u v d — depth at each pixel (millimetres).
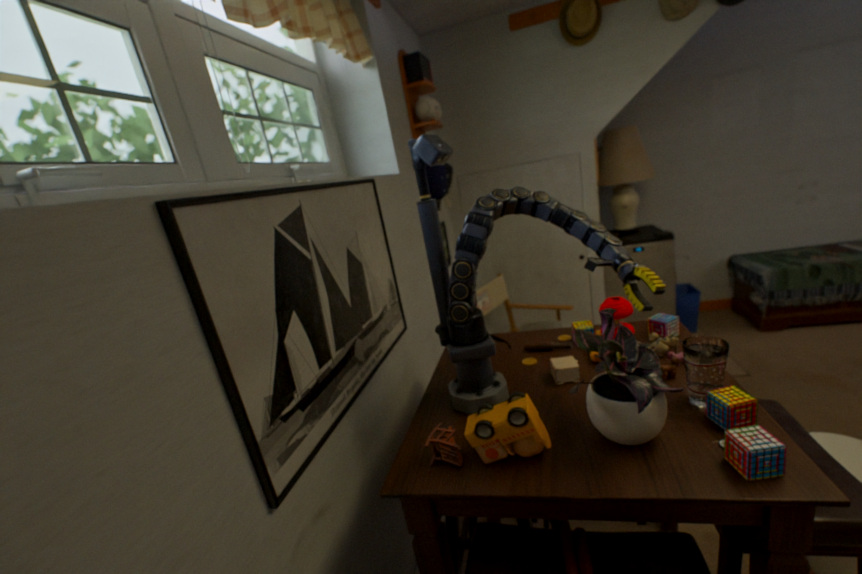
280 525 796
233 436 707
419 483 861
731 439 741
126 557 515
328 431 972
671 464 783
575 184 2493
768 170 3048
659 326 1260
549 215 1050
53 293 471
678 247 3349
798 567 731
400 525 1357
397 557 1305
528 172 2529
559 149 2450
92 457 491
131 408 543
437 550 910
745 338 2885
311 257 992
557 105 2378
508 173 2556
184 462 610
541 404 1055
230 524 679
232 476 695
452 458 897
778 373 2425
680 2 2009
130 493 529
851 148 2900
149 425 564
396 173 1775
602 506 805
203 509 632
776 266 2795
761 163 3043
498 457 862
